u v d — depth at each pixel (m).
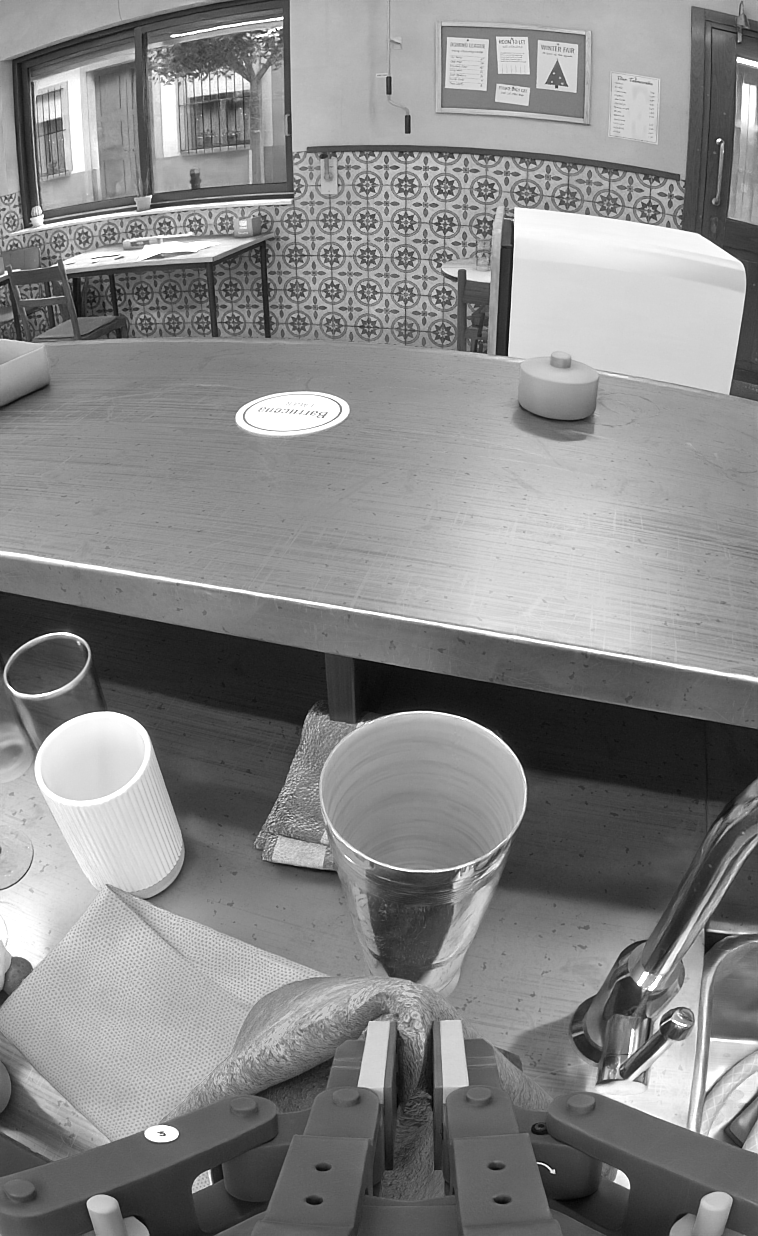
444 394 0.633
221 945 0.425
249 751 0.559
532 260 1.355
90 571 0.433
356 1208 0.078
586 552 0.438
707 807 0.510
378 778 0.361
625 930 0.436
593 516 0.471
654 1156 0.090
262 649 0.650
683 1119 0.331
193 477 0.516
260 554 0.437
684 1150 0.090
